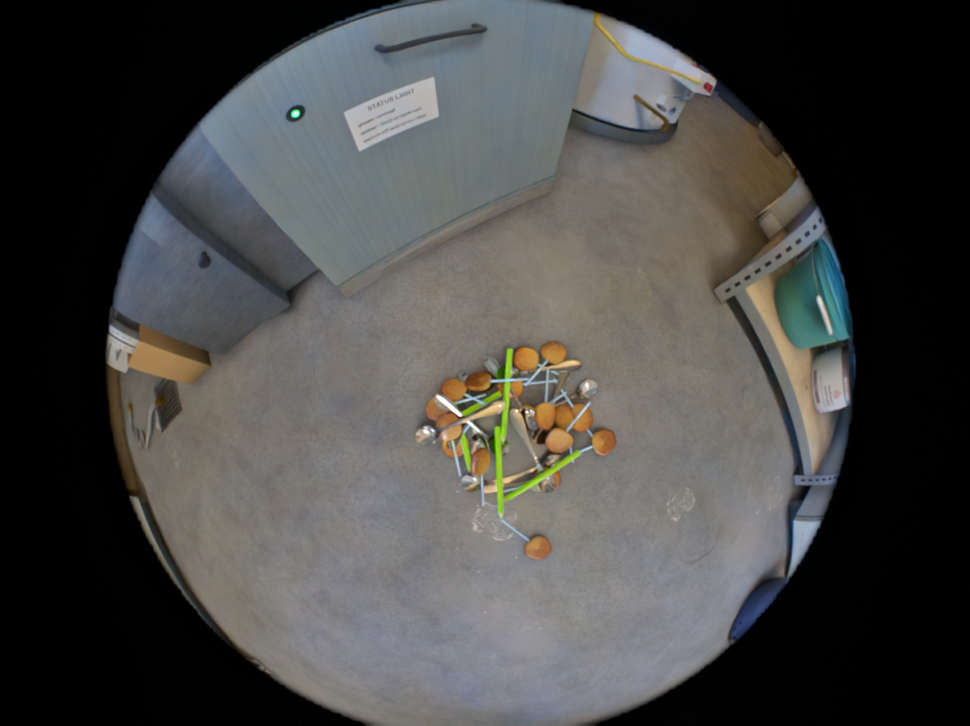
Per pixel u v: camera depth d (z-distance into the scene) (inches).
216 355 23.69
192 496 20.95
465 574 20.48
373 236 19.78
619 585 20.05
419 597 20.04
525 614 19.73
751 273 19.13
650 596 19.67
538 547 20.39
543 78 13.21
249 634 17.75
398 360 23.53
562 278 24.81
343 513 21.30
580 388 23.01
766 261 16.91
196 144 6.98
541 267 24.99
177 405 22.55
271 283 20.50
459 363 23.48
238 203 13.10
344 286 22.87
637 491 21.57
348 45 6.55
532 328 23.99
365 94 9.88
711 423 22.47
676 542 20.60
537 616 19.68
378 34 6.66
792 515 19.55
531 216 25.98
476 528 21.19
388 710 16.48
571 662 18.48
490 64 11.06
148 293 11.67
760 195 28.23
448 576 20.44
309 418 22.67
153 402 22.69
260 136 8.50
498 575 20.46
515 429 22.56
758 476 21.36
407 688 17.73
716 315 24.33
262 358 23.60
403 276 24.86
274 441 22.28
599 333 23.92
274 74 5.69
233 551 20.12
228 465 21.77
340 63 7.42
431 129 14.02
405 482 21.83
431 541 20.99
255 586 19.50
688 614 18.88
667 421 22.57
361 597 19.91
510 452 22.25
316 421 22.63
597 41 16.28
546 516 21.33
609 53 17.34
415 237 22.65
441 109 12.96
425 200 19.43
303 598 19.62
